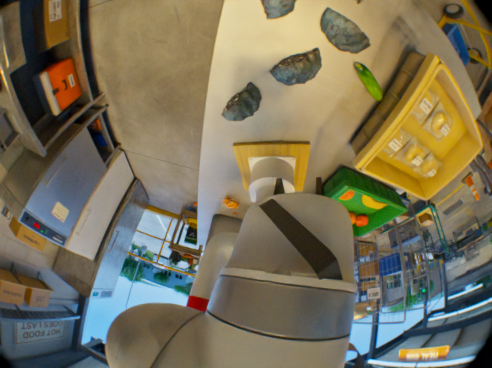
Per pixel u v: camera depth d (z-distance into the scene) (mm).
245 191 622
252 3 175
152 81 1111
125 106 1325
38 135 828
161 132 1560
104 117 1451
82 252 1221
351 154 397
